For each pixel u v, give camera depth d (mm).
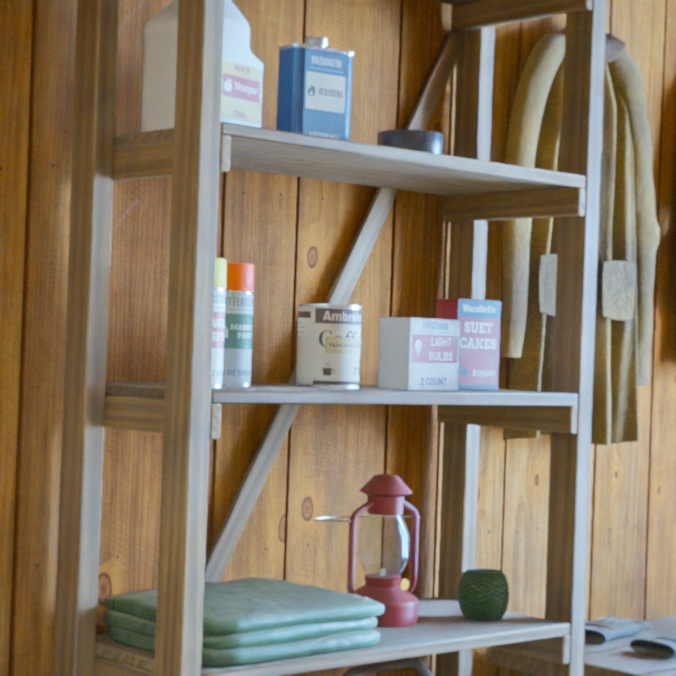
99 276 2427
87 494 2420
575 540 2778
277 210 2767
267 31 2744
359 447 2908
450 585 2994
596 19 2787
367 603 2488
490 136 3124
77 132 2451
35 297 2449
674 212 3526
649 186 3350
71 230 2456
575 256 2792
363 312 2908
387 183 2830
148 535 2599
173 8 2408
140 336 2581
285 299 2783
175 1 2424
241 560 2730
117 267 2548
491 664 3157
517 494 3199
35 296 2449
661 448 3512
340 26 2856
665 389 3518
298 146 2347
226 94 2376
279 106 2551
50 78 2459
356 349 2580
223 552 2678
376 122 2920
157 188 2597
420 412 3011
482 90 2984
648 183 3347
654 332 3489
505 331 3078
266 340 2756
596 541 3368
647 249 3346
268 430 2741
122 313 2556
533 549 3234
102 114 2424
